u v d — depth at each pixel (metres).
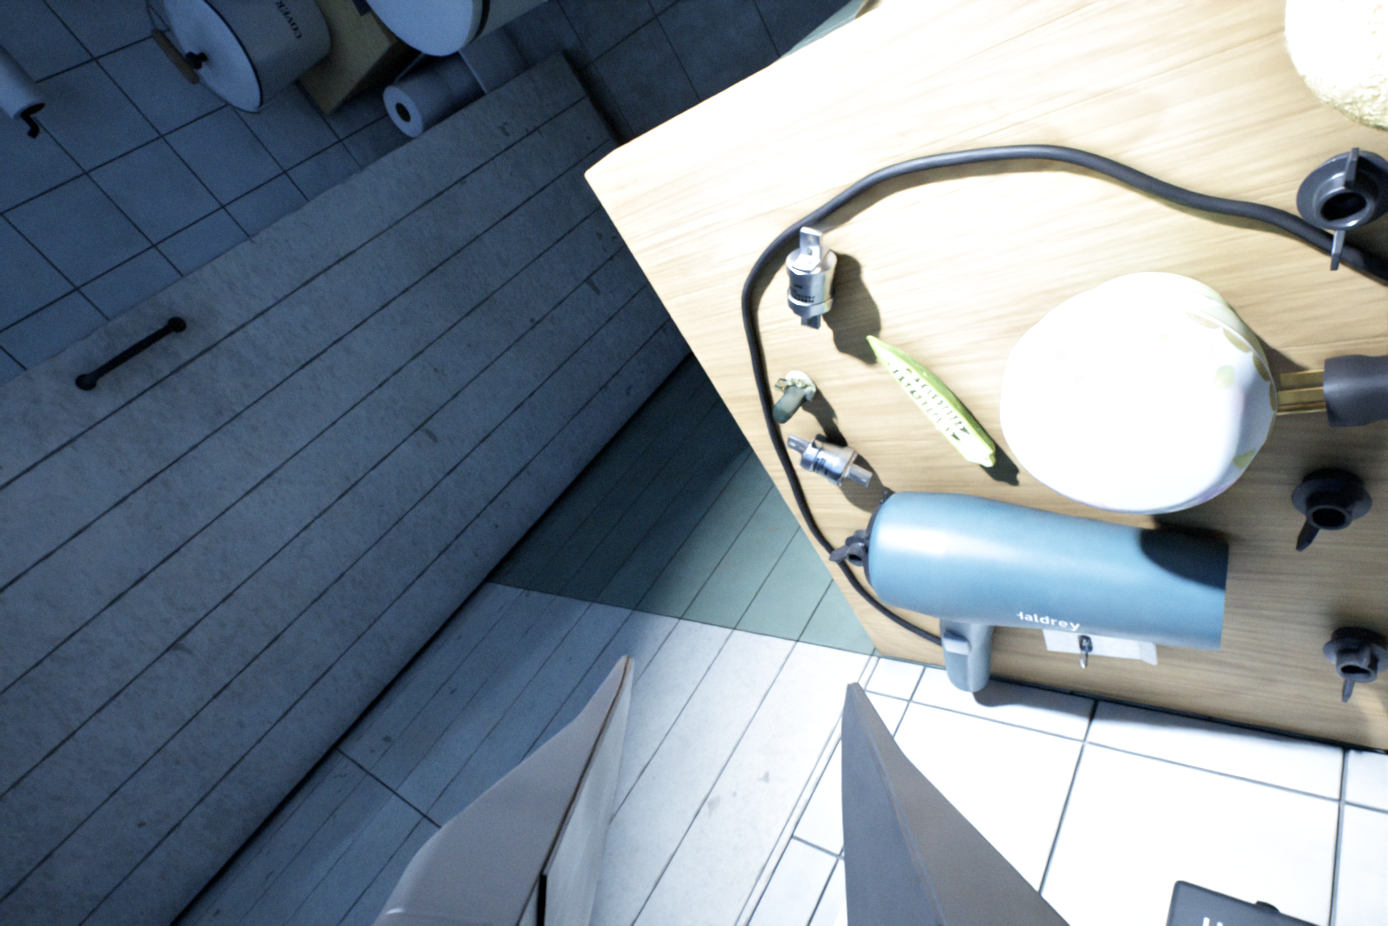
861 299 0.452
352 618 1.157
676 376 1.627
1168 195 0.318
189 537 1.015
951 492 0.524
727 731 0.764
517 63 1.589
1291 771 0.488
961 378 0.451
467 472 1.295
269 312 1.091
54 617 0.918
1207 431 0.299
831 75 0.368
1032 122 0.333
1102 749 0.560
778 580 0.909
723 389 0.585
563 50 1.518
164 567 0.995
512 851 0.114
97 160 1.356
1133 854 0.498
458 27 1.055
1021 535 0.449
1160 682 0.540
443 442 1.267
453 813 0.885
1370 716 0.457
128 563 0.969
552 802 0.126
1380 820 0.446
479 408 1.314
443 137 1.283
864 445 0.540
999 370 0.432
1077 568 0.427
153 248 1.409
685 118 0.439
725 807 0.694
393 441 1.209
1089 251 0.358
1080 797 0.542
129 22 1.394
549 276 1.420
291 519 1.102
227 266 1.056
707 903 0.629
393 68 1.641
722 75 1.370
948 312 0.425
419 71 1.610
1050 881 0.510
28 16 1.297
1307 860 0.449
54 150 1.315
